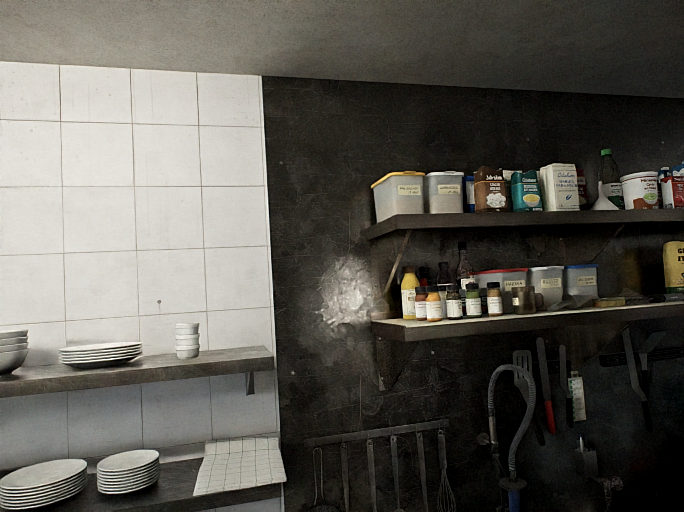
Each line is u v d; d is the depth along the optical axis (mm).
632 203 1660
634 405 1860
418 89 1736
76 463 1267
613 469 1812
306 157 1608
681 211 1613
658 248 1953
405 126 1710
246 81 1579
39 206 1394
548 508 1730
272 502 1491
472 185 1562
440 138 1742
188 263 1486
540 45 1509
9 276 1360
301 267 1573
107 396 1398
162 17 1234
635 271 1914
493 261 1756
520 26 1388
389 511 1581
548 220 1476
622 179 1693
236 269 1521
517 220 1448
